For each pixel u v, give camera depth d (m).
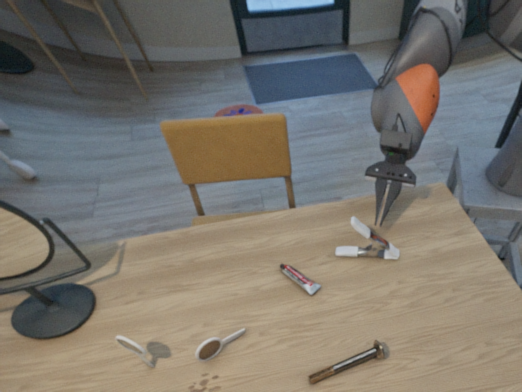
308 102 2.788
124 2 2.922
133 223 2.021
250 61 3.193
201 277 0.817
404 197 0.973
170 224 2.014
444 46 0.836
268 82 2.970
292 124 2.605
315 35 3.276
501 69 3.037
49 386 0.670
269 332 0.734
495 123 2.604
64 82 2.813
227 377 0.678
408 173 0.817
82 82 2.846
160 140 2.496
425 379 0.675
